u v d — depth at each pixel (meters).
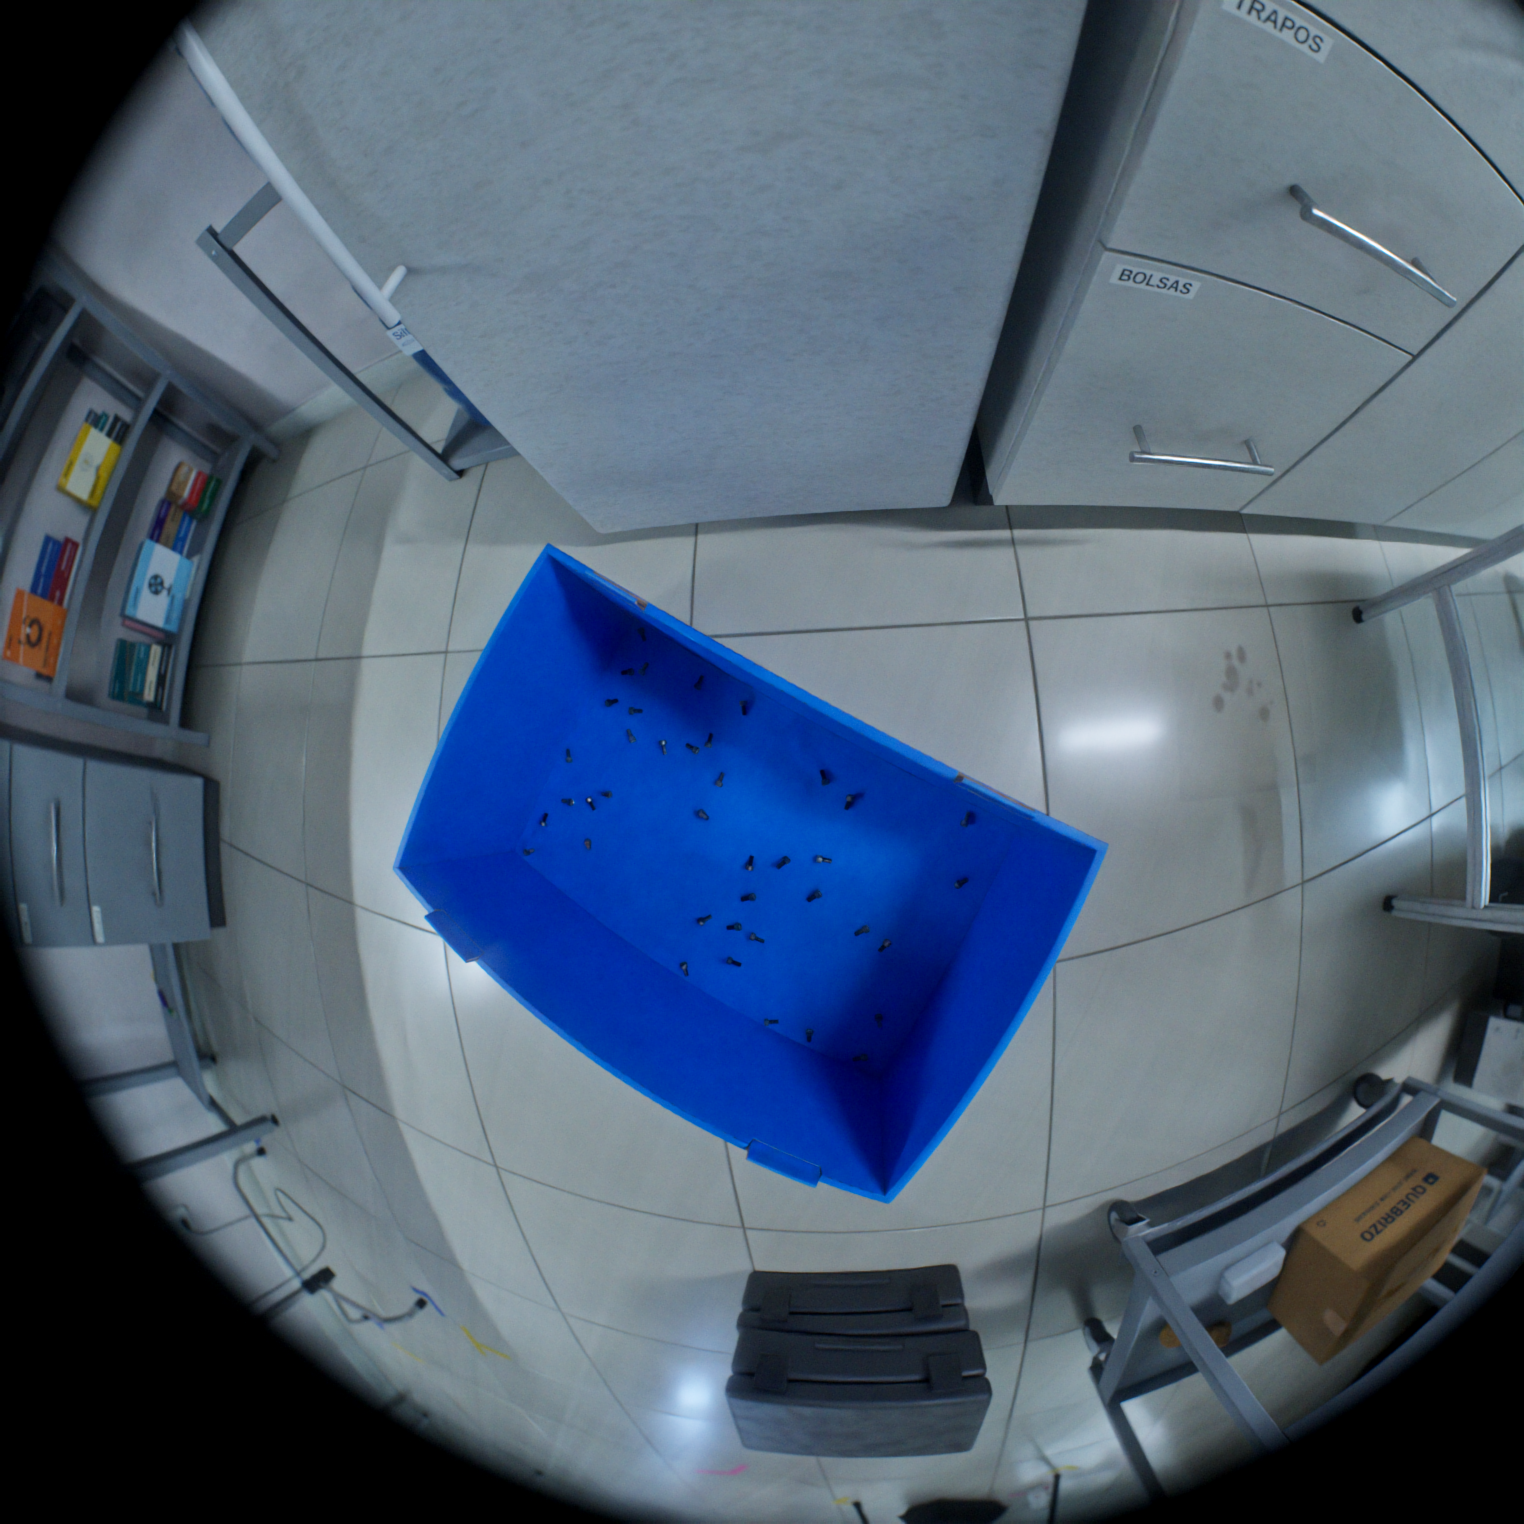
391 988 0.470
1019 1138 0.447
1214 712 0.611
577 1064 0.470
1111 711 0.614
